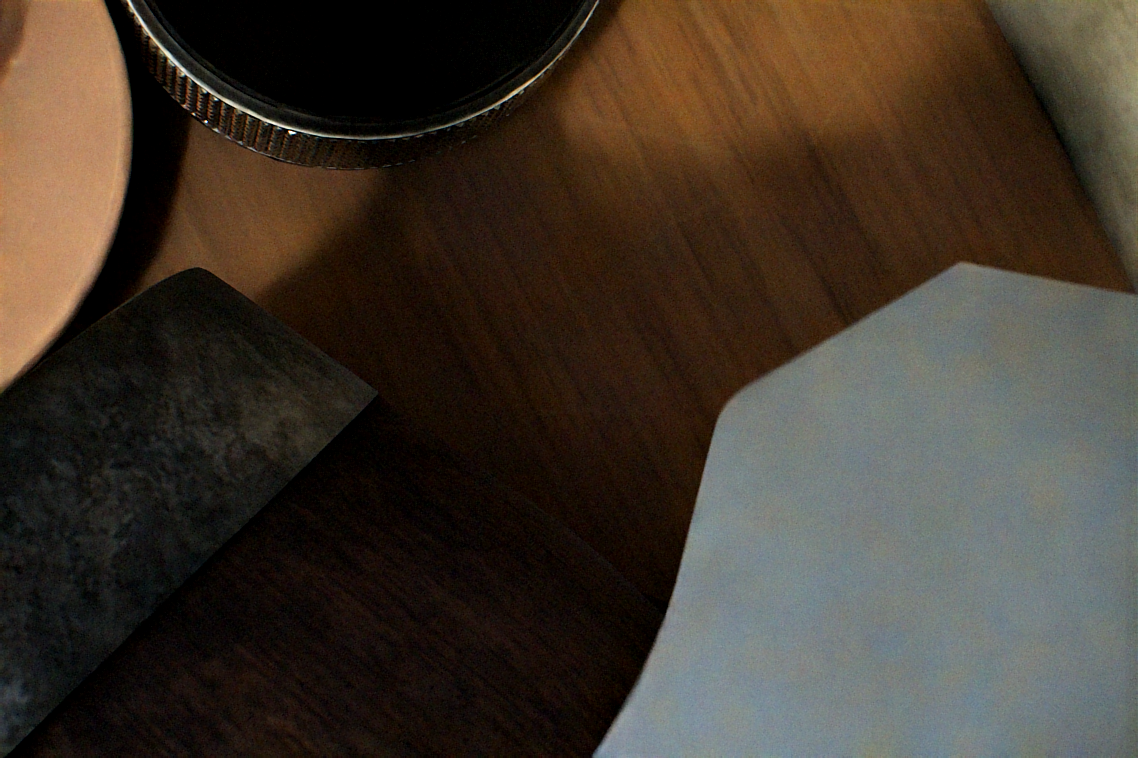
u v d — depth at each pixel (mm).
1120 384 76
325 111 256
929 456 67
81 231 248
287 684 156
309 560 166
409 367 284
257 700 154
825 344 79
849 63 314
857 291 308
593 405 292
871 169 312
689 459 296
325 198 283
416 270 286
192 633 155
